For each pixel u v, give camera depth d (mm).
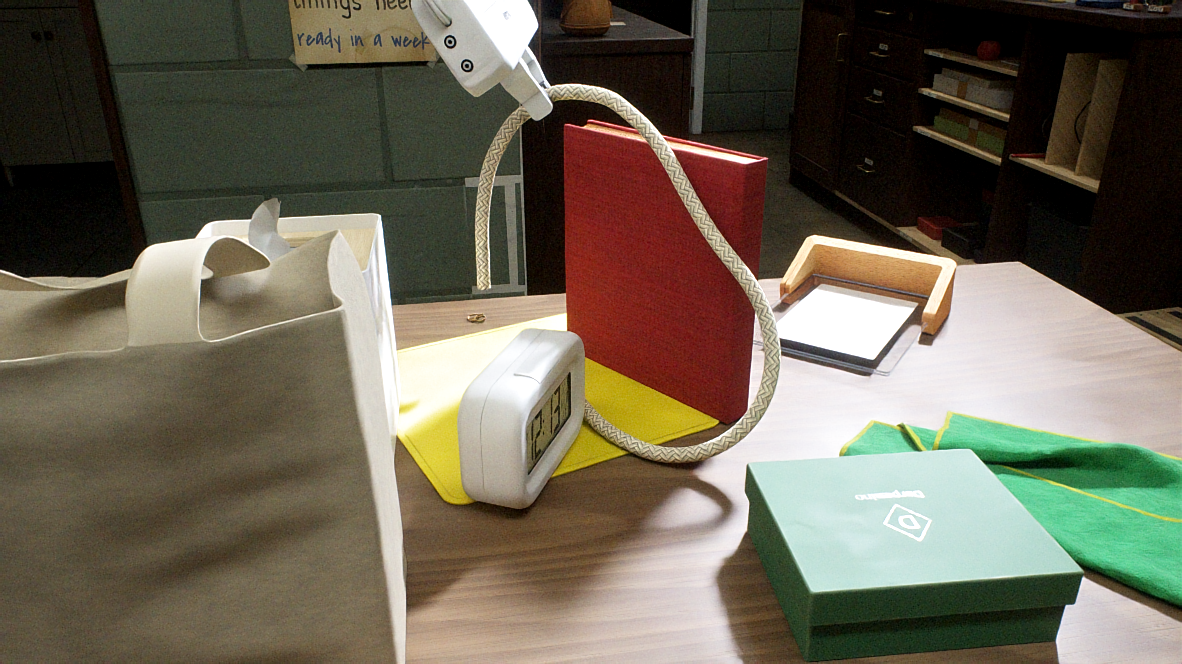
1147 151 2235
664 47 1911
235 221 685
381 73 1607
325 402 375
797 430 704
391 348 702
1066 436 690
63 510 357
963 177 3271
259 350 352
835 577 471
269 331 351
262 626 413
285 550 401
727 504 615
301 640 421
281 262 483
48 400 336
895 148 3259
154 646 402
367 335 457
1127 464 636
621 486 635
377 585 421
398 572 495
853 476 556
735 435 634
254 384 357
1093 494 620
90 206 3945
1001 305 932
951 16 3014
